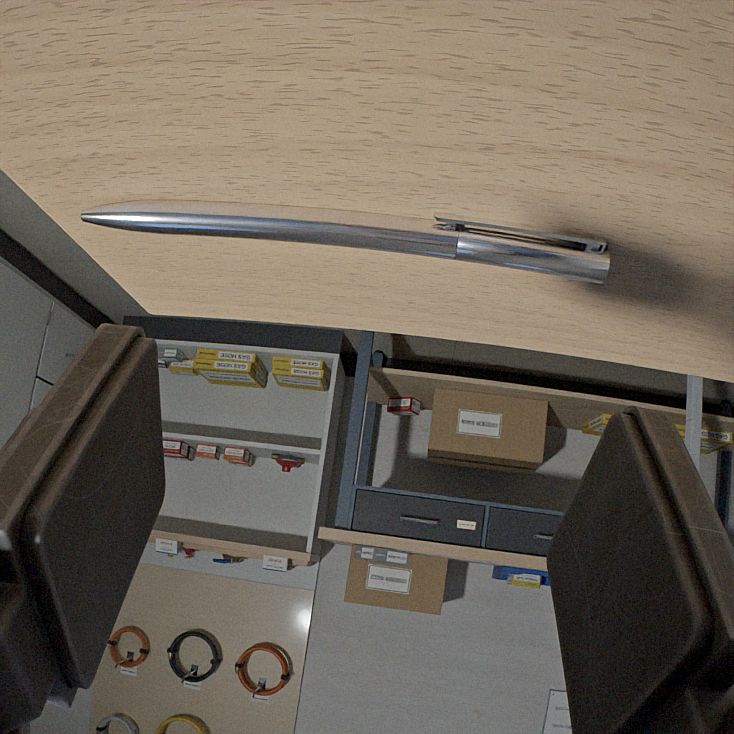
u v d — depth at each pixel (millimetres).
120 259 207
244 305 238
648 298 172
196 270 210
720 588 55
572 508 91
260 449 2455
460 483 2570
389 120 117
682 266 149
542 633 2466
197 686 2644
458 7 84
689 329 186
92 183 156
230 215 158
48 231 1805
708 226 128
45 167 149
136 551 89
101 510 72
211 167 144
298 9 90
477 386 2108
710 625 54
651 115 98
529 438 2130
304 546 2626
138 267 212
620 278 164
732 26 72
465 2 83
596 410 2126
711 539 60
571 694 80
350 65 103
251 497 2678
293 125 124
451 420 2186
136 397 78
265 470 2679
